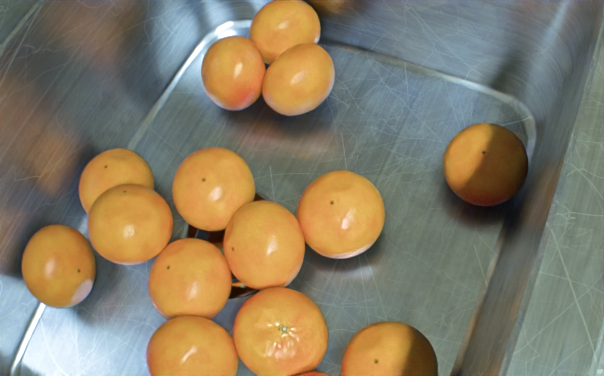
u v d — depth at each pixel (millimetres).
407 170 478
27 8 318
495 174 429
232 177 410
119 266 418
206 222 406
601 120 304
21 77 326
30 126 348
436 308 427
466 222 461
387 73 522
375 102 507
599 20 359
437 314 425
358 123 496
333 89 510
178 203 404
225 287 386
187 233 435
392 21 491
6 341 359
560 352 246
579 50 405
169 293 365
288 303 370
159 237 370
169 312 368
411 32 495
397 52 521
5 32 308
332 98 506
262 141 481
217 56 446
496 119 508
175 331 342
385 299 427
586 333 249
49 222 390
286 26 469
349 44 530
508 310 290
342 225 400
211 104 494
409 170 478
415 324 420
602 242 270
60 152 385
